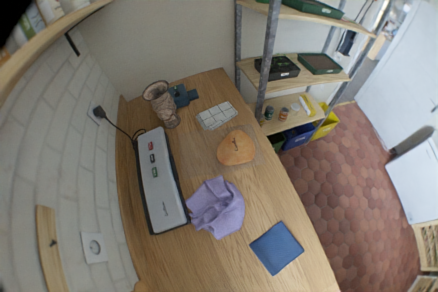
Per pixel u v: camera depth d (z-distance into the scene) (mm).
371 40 487
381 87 1429
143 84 667
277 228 487
